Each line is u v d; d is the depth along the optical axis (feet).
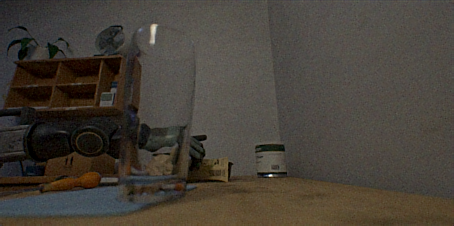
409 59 0.841
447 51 0.688
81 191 0.967
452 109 0.679
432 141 0.754
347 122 1.342
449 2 0.676
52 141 1.226
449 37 0.680
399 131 0.908
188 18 4.519
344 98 1.369
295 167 2.671
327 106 1.636
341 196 0.679
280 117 3.520
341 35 1.376
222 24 4.414
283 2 2.982
